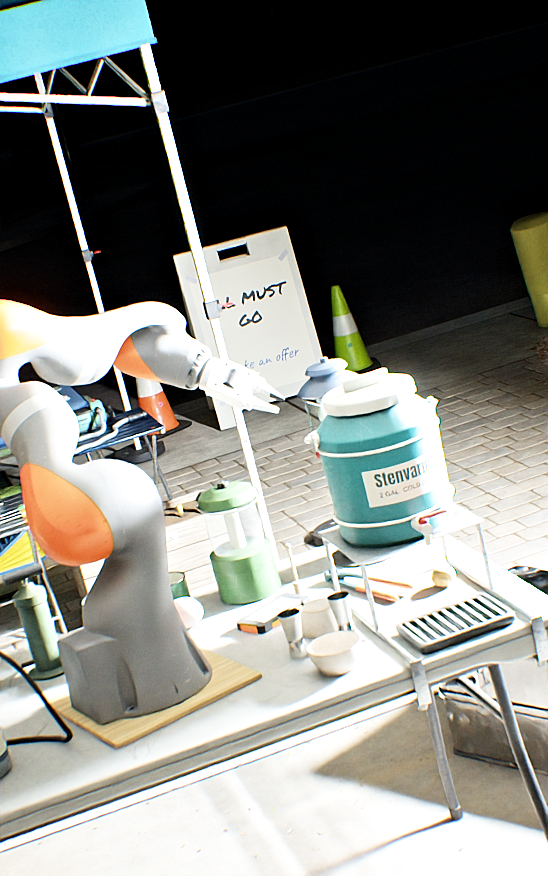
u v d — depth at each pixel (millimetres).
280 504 6361
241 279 7727
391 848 3644
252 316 7727
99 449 6732
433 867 3522
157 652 2844
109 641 2836
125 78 5236
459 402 7165
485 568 2997
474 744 3942
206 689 2881
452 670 2804
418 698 2790
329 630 3002
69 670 2879
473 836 3606
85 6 4830
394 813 3795
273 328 7735
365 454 2893
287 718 2732
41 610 3126
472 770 3903
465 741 3962
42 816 2634
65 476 2795
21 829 2628
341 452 2918
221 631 3165
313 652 2868
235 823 3938
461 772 3907
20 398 2909
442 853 3569
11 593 6050
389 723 4262
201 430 7822
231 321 7718
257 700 2807
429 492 2940
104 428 6308
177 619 2896
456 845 3587
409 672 2783
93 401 6458
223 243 7725
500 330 8313
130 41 4889
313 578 3325
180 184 5038
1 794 2689
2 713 3030
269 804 3990
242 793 4082
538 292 8068
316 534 5770
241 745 2713
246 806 4009
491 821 3650
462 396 7250
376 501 2922
